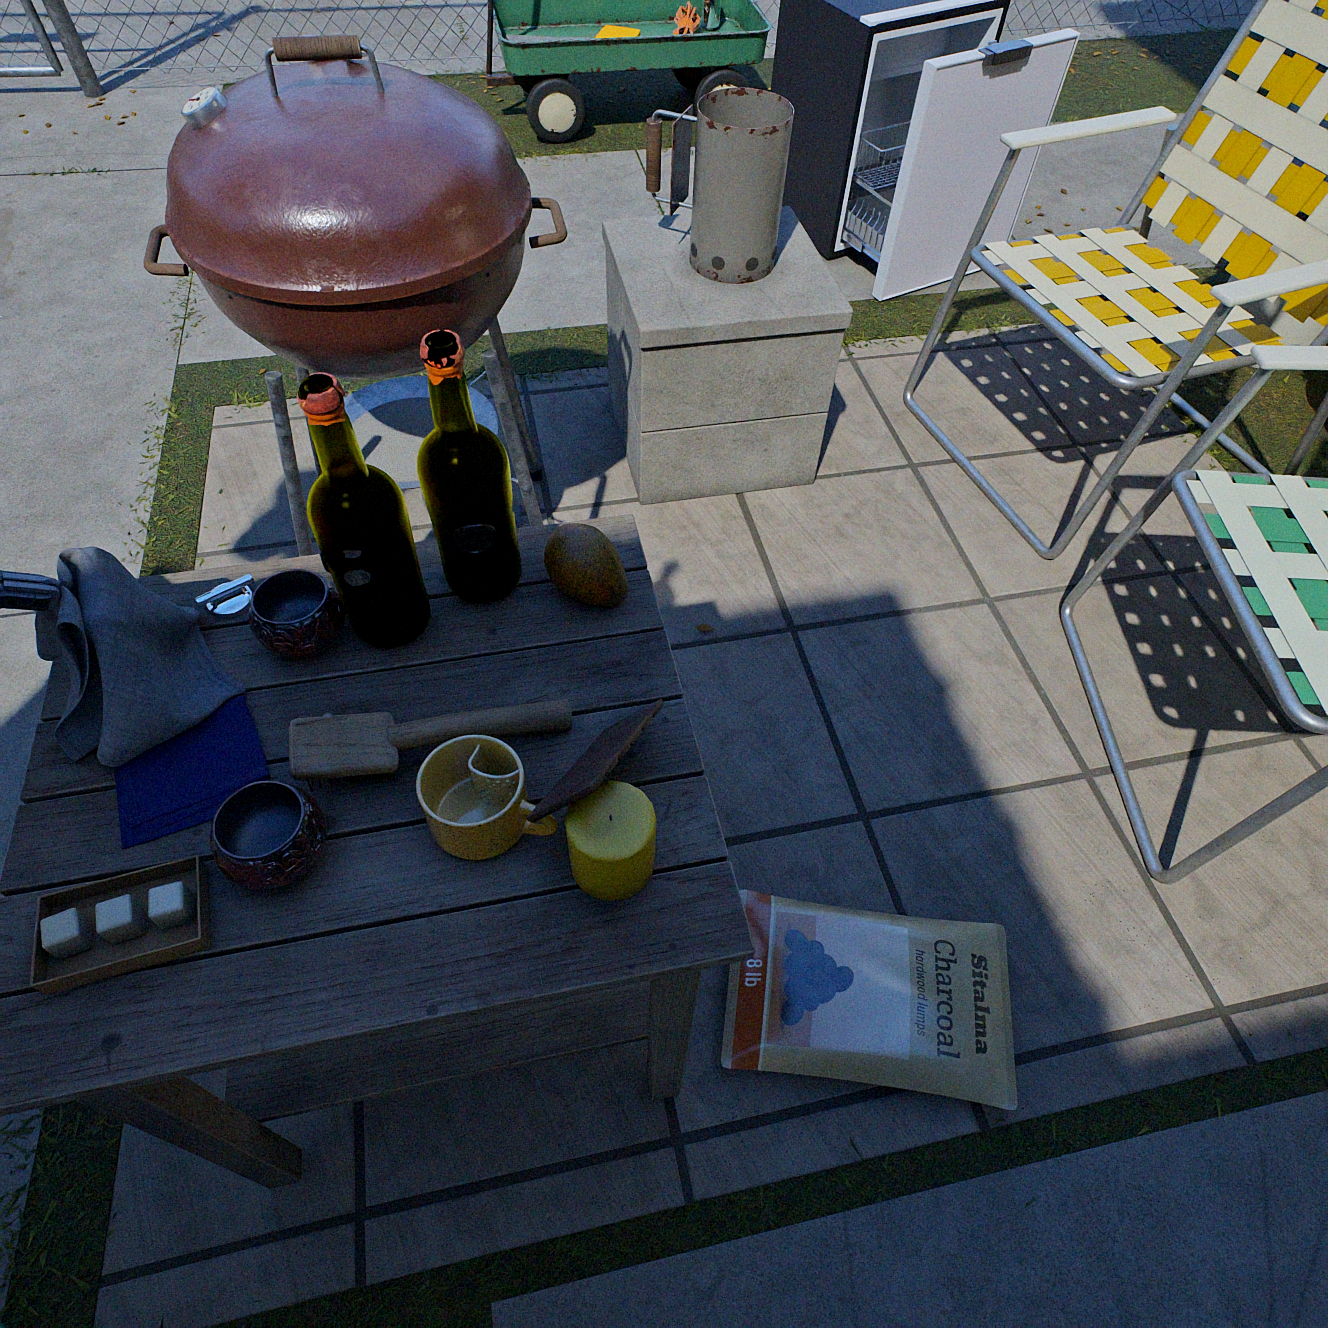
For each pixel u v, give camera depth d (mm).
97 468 1959
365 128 1099
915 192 2240
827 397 1821
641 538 1885
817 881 1441
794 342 1701
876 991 1250
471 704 871
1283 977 1371
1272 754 1614
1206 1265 1145
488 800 795
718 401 1771
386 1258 1119
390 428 1580
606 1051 1275
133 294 2362
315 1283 1102
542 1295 1101
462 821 790
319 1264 1113
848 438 2105
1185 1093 1267
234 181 1077
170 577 956
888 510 1963
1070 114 3236
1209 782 1575
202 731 837
